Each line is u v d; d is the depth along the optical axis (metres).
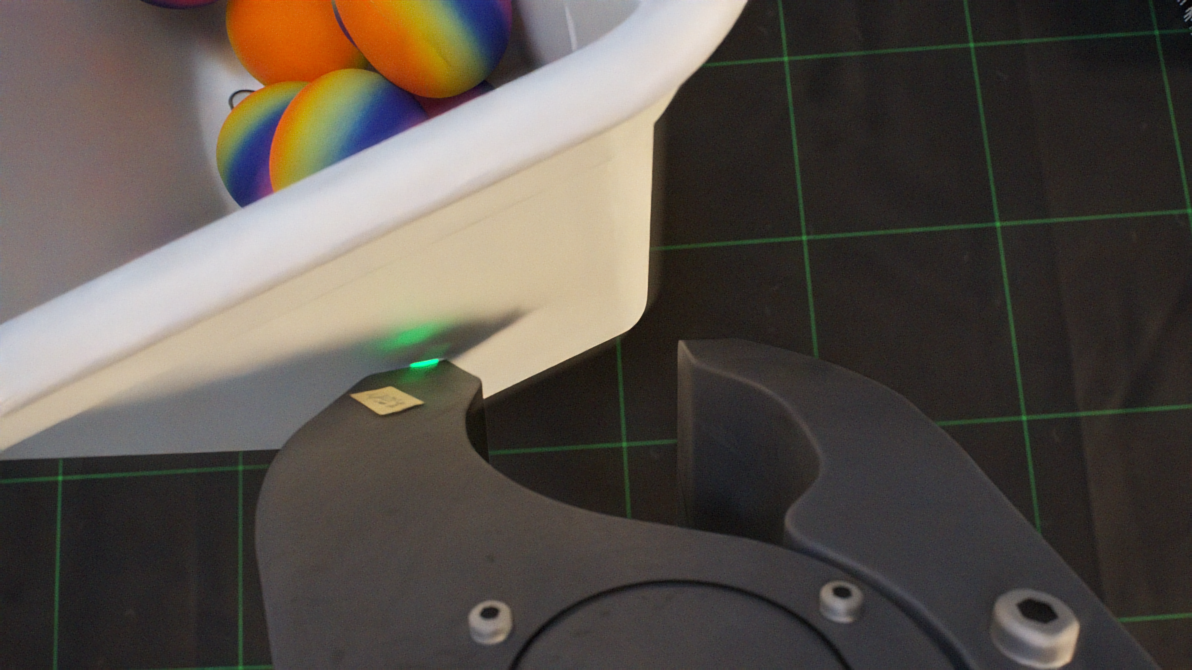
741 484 0.122
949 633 0.064
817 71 0.311
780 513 0.110
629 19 0.067
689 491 0.142
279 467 0.094
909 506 0.081
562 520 0.080
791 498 0.105
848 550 0.075
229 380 0.122
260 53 0.280
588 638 0.065
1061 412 0.287
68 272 0.180
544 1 0.174
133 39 0.274
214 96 0.317
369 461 0.093
